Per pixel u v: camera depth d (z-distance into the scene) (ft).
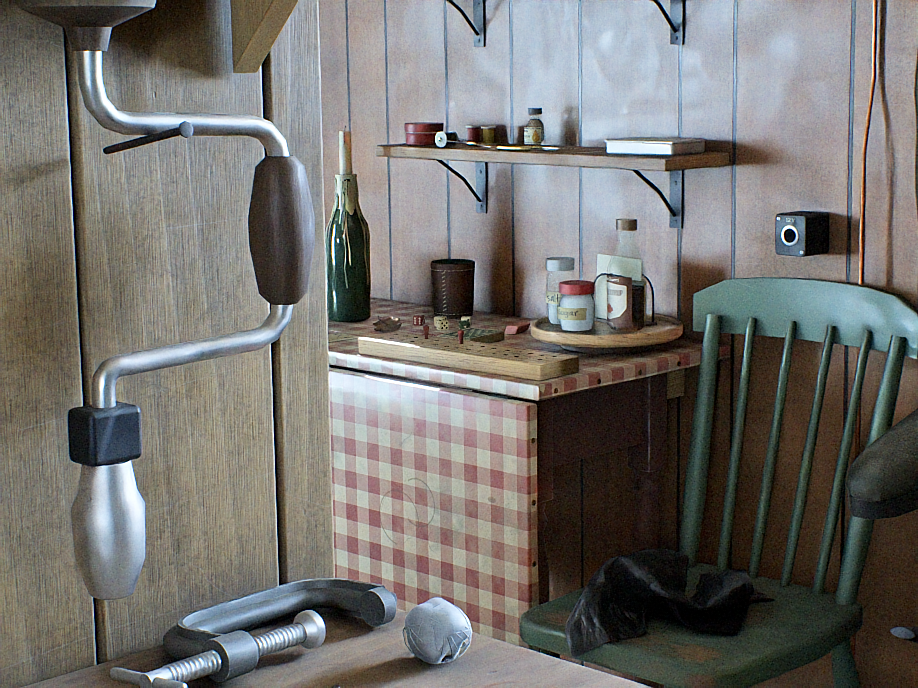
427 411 8.486
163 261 3.428
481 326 9.731
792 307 8.485
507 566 8.243
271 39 3.448
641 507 9.154
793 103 8.622
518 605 8.226
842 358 8.616
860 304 8.208
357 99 10.800
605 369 8.428
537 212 9.887
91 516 3.145
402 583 8.774
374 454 8.795
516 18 9.809
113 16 3.023
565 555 10.079
